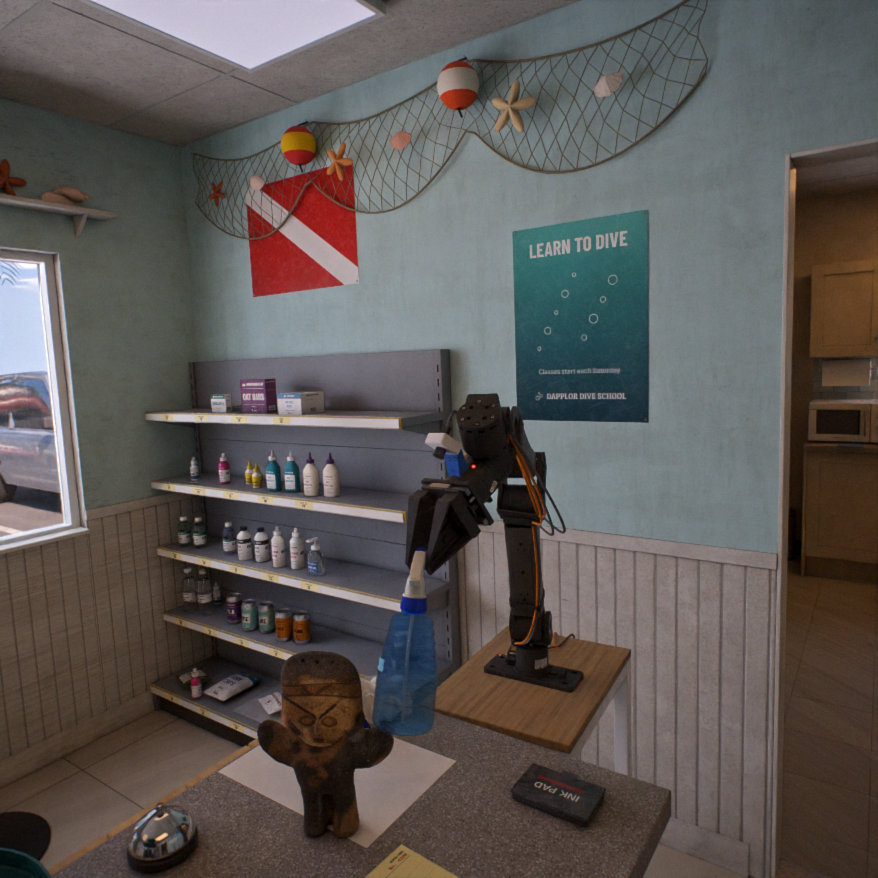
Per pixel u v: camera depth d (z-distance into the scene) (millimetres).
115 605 2846
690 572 1925
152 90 2413
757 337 1751
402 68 2291
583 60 1929
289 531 2828
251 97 2510
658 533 1964
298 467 2538
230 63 2148
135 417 2895
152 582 2988
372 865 792
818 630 3576
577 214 1993
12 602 2507
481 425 851
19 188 2481
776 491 1768
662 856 2017
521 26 2026
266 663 3023
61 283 2619
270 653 2592
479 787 928
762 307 1736
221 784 958
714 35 1726
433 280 2319
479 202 2179
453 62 2045
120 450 2842
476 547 2347
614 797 896
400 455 2428
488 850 808
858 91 1566
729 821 1943
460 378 2302
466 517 850
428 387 2320
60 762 2633
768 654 1828
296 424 2357
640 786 916
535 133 2040
